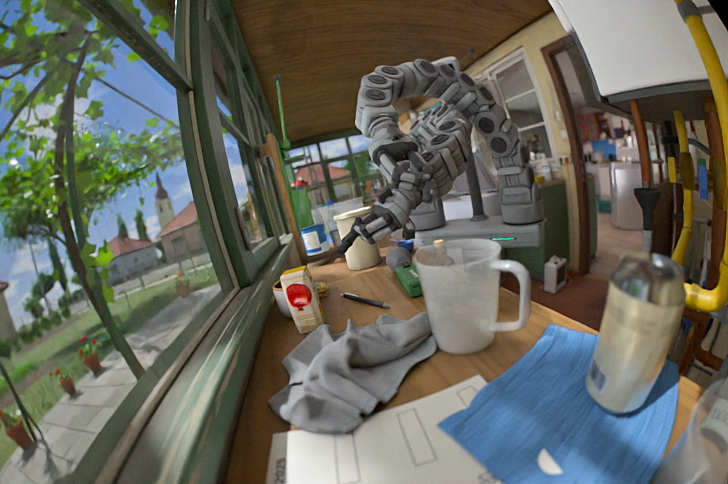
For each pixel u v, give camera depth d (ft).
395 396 0.707
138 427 0.373
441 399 0.620
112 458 0.242
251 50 4.226
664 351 0.186
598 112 10.890
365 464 0.474
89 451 0.204
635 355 0.242
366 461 0.483
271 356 1.116
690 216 0.437
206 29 1.317
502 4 3.086
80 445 0.190
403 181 1.326
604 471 0.183
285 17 3.412
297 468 0.489
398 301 1.384
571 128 4.299
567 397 0.429
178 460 0.310
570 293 4.878
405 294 1.449
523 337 0.756
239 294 1.467
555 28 2.999
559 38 3.103
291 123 10.418
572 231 5.466
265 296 1.443
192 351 0.802
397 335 0.936
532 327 0.784
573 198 5.119
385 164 1.308
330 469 0.476
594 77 0.568
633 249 5.084
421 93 1.989
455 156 1.570
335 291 1.806
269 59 4.876
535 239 2.210
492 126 2.015
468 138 1.764
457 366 0.753
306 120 10.594
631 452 0.168
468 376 0.689
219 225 1.500
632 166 5.493
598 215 9.757
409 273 1.489
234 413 0.765
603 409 0.310
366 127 1.483
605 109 10.478
